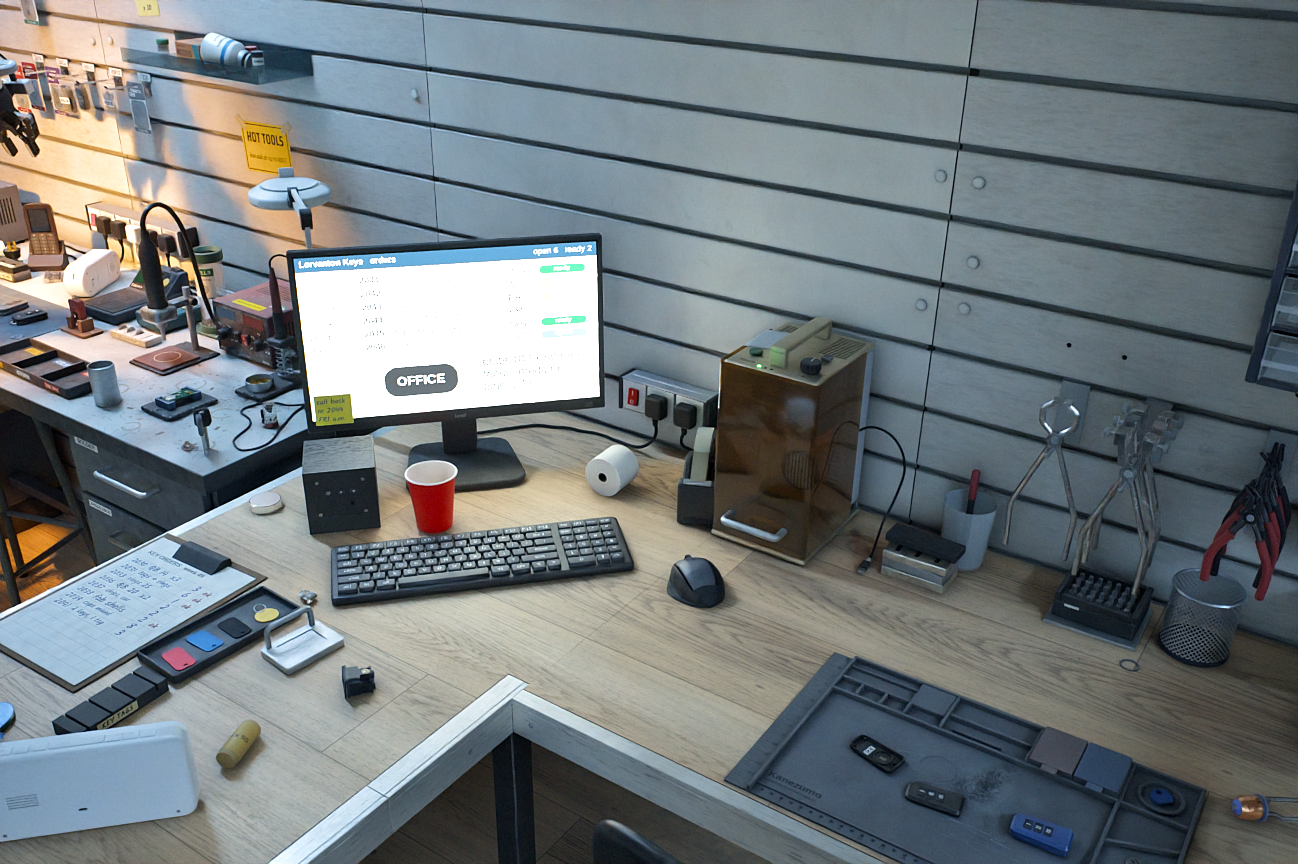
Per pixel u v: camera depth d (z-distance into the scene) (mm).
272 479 2075
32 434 3316
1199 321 1522
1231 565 1615
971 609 1680
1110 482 1671
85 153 2838
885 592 1715
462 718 1454
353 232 2392
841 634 1622
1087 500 1700
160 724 1272
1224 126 1423
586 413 2206
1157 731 1451
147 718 1446
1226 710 1489
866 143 1692
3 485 3285
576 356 1992
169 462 1960
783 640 1607
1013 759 1389
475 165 2136
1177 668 1564
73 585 1692
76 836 1273
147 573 1723
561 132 1997
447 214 2222
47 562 3244
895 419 1832
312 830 1286
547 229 2094
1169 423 1550
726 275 1913
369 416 1946
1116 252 1550
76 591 1679
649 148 1908
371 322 1887
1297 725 1465
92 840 1268
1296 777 1382
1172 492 1625
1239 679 1545
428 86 2131
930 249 1696
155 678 1484
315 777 1359
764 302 1891
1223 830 1305
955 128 1611
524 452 2095
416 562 1729
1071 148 1534
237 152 2509
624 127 1920
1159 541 1663
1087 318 1605
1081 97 1504
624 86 1891
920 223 1690
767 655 1577
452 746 1410
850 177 1726
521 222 2123
